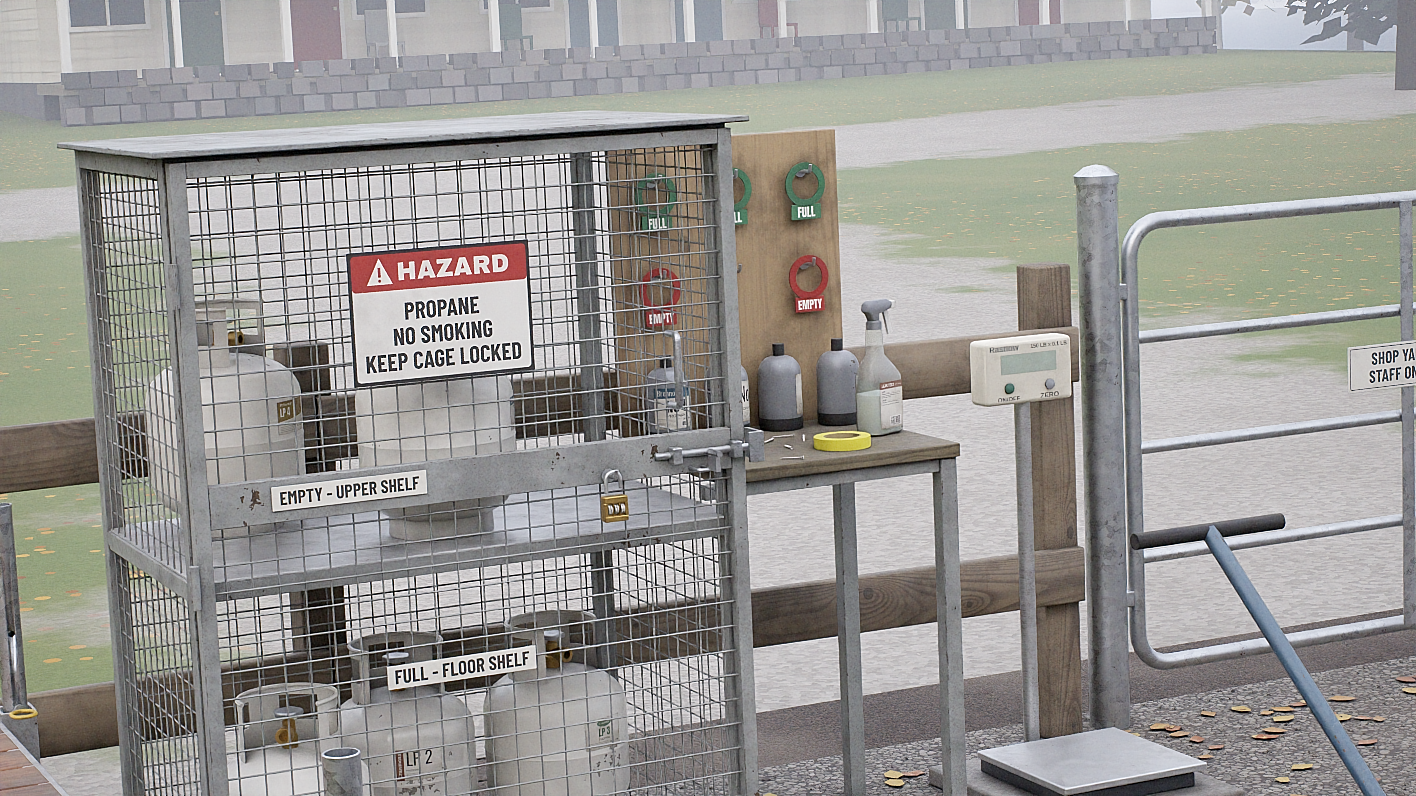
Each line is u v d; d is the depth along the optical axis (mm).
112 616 5697
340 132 5441
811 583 6500
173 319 4988
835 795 6486
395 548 5312
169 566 5236
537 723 5808
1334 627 7268
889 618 6593
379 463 5336
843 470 5791
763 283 6244
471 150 5158
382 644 6054
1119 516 6890
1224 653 7107
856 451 5847
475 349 5200
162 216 4982
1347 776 6452
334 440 5958
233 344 5535
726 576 5493
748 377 6253
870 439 5907
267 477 5476
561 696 5826
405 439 5299
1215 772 6534
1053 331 6704
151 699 5509
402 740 5661
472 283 5184
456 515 5354
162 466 5485
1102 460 6860
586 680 5390
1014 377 6411
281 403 5491
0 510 5304
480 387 5327
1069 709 6886
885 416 6033
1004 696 7350
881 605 6580
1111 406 6844
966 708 7243
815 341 6316
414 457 5300
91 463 5739
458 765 5732
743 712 5528
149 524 5697
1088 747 6423
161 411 5463
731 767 5588
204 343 5644
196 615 5063
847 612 6380
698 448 5423
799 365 6305
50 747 5765
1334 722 4726
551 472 5296
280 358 5966
